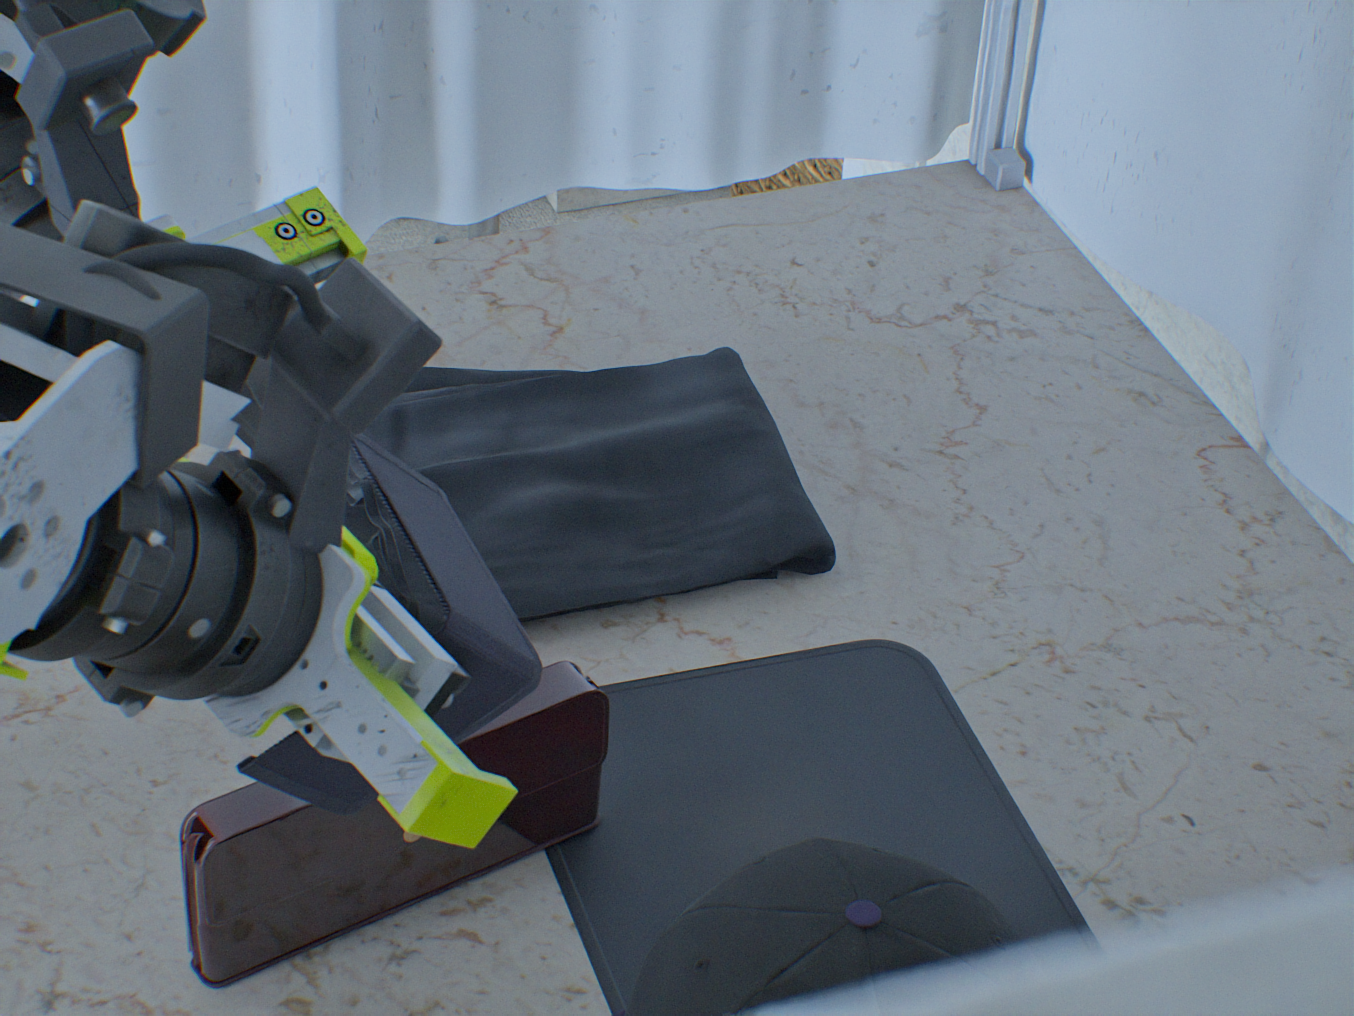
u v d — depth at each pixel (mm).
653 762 1381
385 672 856
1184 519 1550
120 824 1333
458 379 1588
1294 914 86
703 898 1200
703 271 1714
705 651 1447
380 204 1726
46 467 732
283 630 848
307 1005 1253
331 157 1665
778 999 1141
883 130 1808
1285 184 1592
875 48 1775
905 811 1363
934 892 1189
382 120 1694
